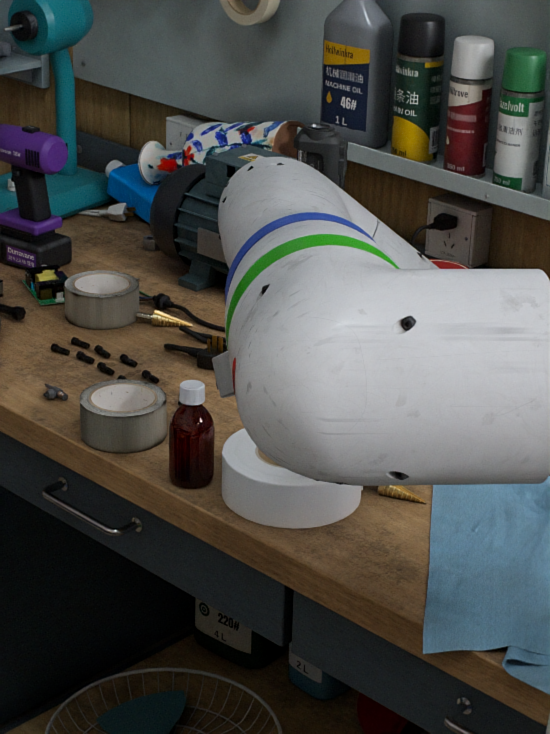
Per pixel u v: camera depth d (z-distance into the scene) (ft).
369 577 5.397
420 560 5.507
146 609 8.801
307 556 5.509
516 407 2.851
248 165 4.361
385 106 7.537
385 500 5.887
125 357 6.915
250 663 8.620
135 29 8.817
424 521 5.754
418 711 5.493
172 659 8.716
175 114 8.887
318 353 2.825
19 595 8.053
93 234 8.417
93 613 8.496
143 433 6.155
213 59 8.450
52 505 6.740
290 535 5.635
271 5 7.859
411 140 7.331
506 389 2.843
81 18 8.514
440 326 2.854
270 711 8.068
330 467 2.899
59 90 8.741
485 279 2.947
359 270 2.979
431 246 7.656
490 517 5.786
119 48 8.955
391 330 2.844
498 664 4.959
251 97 8.330
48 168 7.656
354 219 4.277
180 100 8.720
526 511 5.833
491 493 5.951
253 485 5.651
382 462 2.893
